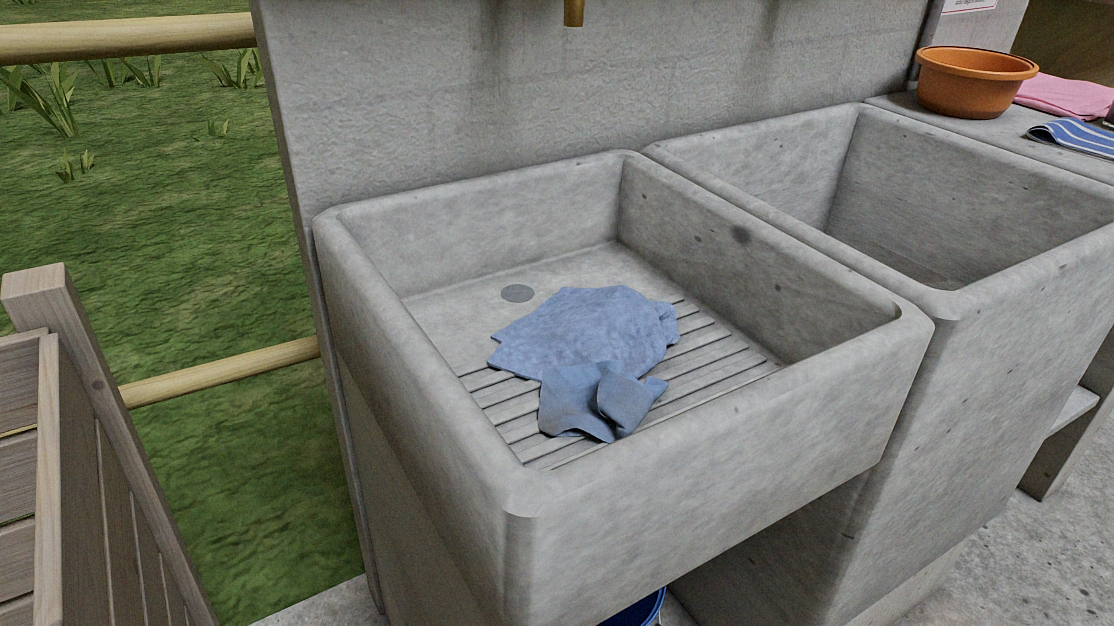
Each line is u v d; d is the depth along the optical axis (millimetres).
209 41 868
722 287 919
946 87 1210
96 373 824
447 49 844
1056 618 1379
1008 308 758
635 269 1042
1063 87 1391
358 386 857
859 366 632
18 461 810
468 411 550
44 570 514
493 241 981
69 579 528
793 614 1042
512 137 955
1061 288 818
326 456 1719
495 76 896
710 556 665
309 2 738
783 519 1002
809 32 1161
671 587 1393
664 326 879
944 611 1384
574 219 1042
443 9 817
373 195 888
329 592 1376
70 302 770
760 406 576
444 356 850
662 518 574
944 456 905
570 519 500
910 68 1360
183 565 1035
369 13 776
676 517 587
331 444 1754
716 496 607
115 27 815
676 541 610
